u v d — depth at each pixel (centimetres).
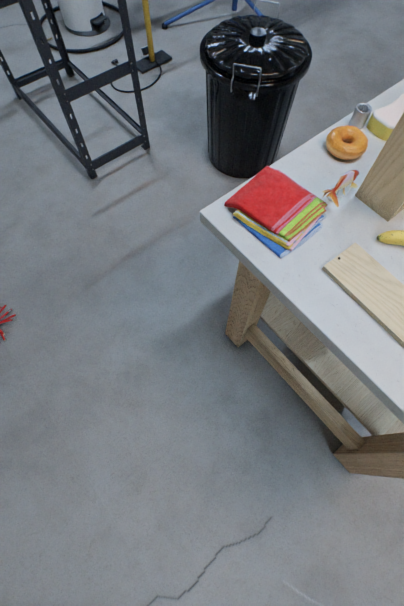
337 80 223.5
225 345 147.4
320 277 69.9
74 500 122.8
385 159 67.7
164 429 133.0
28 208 177.3
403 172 66.4
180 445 130.7
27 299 155.6
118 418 134.6
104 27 244.4
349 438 112.7
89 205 178.5
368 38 243.6
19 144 196.4
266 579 113.9
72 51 231.5
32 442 130.7
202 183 185.5
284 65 136.0
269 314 128.8
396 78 225.0
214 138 172.1
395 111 85.4
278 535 119.0
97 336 148.6
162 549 117.0
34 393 138.3
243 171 182.0
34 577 113.5
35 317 152.0
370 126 87.3
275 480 126.1
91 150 195.0
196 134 201.2
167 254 166.4
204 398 138.1
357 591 112.8
